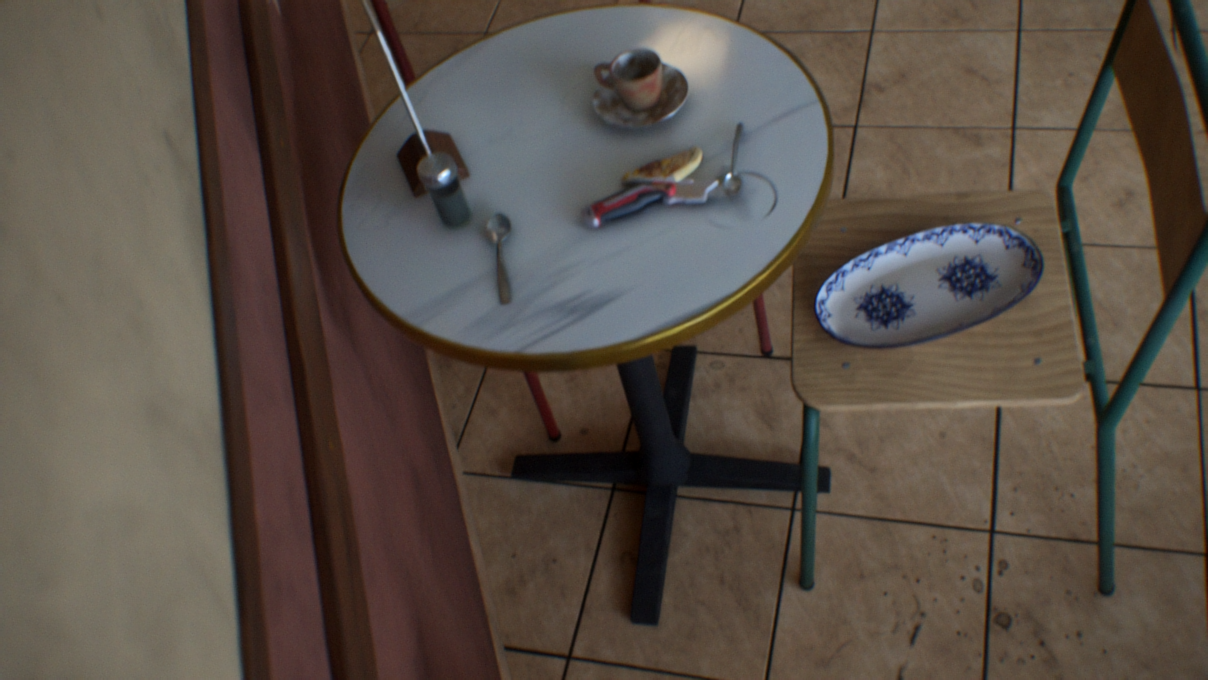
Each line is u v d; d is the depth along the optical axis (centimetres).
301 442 106.8
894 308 156.7
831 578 185.0
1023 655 172.4
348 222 144.5
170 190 95.0
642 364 172.3
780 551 189.4
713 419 207.3
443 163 134.6
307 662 87.5
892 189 232.9
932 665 173.9
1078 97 238.9
